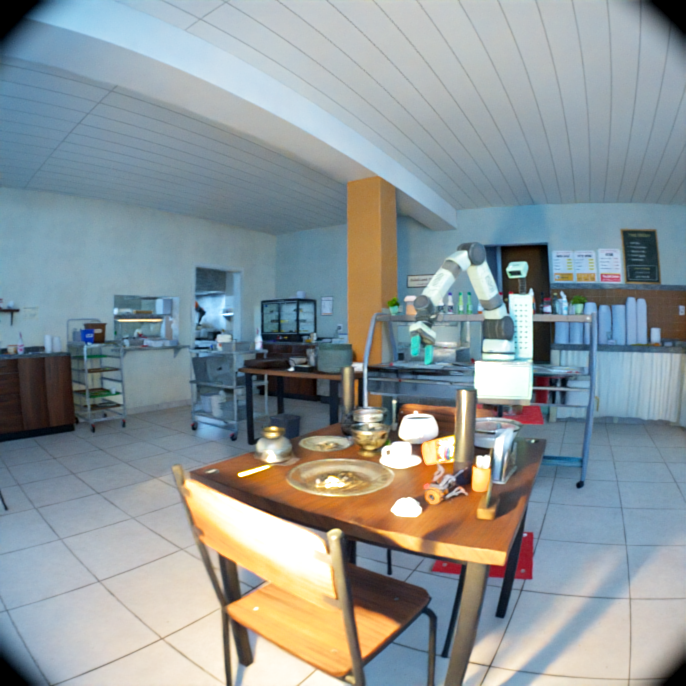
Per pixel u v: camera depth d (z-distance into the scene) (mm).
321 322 7000
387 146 3571
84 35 1195
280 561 634
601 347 4194
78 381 4055
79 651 913
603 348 4181
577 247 4787
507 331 1730
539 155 3424
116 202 4656
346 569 545
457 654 676
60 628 998
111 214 4624
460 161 3834
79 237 4258
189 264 5839
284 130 2654
